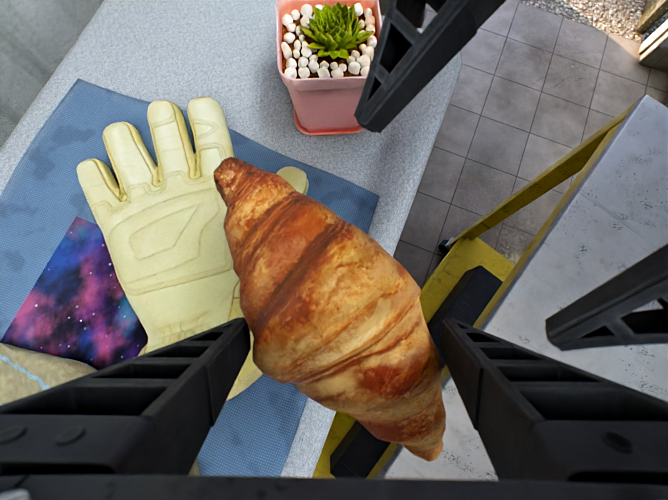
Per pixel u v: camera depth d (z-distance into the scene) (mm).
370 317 105
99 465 60
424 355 120
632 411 80
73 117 326
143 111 330
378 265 110
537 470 67
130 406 86
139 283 252
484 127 1341
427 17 1451
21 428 68
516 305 375
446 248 1167
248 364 239
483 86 1383
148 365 97
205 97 305
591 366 363
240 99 338
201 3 362
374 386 112
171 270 253
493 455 88
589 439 65
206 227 265
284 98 340
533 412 72
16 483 51
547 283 382
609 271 388
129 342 279
